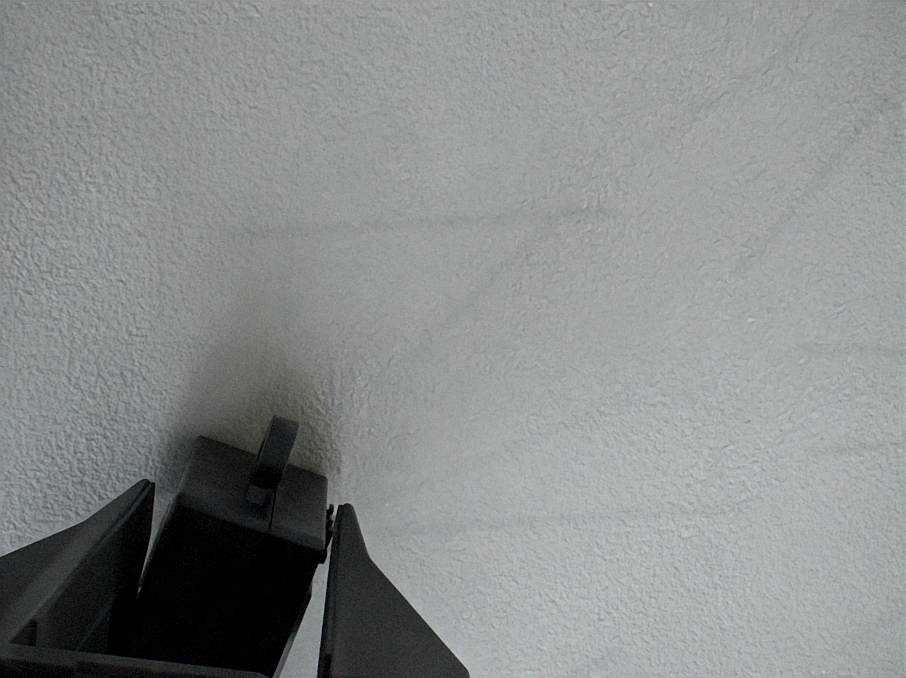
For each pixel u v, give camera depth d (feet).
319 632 0.960
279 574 0.818
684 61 0.889
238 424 0.923
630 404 0.938
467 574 0.958
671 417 0.942
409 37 0.874
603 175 0.902
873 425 0.953
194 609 0.820
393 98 0.882
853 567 0.976
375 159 0.890
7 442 0.915
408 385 0.925
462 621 0.966
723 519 0.962
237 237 0.895
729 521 0.962
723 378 0.938
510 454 0.940
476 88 0.884
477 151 0.893
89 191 0.882
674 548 0.964
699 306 0.926
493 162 0.895
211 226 0.892
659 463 0.949
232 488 0.846
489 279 0.912
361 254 0.903
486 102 0.886
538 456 0.942
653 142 0.899
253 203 0.891
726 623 0.979
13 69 0.862
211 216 0.891
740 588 0.974
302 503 0.864
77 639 0.765
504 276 0.912
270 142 0.883
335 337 0.914
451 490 0.943
